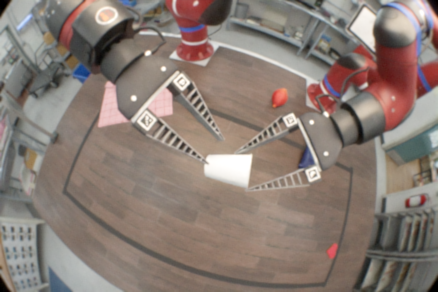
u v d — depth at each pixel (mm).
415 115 948
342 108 203
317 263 423
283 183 529
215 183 510
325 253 438
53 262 726
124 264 372
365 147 636
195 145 548
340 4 1187
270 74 710
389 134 1606
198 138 558
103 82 616
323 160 198
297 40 1997
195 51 654
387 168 1652
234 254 433
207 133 568
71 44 92
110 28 90
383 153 1745
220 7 323
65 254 854
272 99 617
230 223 469
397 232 794
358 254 426
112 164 492
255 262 425
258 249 443
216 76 668
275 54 2109
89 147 501
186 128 567
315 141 209
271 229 470
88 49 97
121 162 499
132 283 348
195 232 449
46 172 424
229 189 507
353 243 450
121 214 438
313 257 434
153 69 169
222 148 554
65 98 1532
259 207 494
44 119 1375
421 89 133
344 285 365
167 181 497
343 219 492
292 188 526
